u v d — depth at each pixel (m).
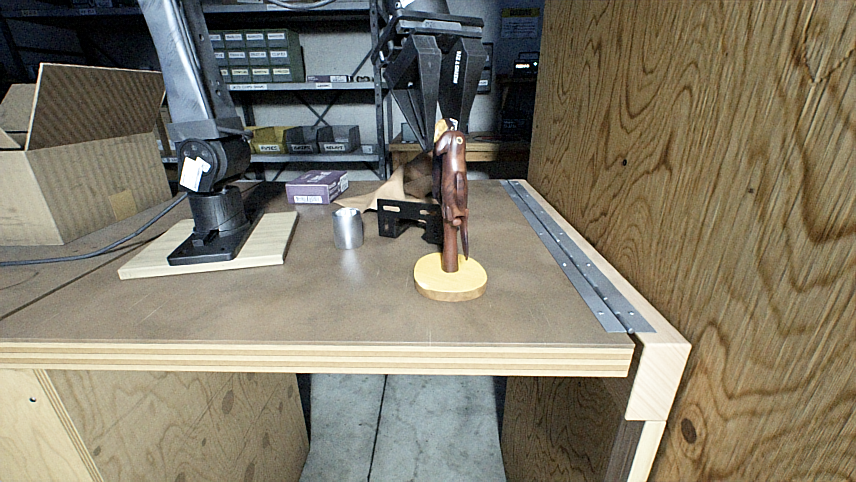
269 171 2.425
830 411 0.201
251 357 0.321
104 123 0.571
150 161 0.688
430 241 0.502
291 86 1.786
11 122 0.703
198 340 0.316
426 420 1.334
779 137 0.231
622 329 0.319
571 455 0.583
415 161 0.798
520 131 2.107
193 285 0.407
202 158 0.433
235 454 0.766
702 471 0.298
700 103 0.300
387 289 0.392
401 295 0.380
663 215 0.349
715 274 0.284
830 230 0.201
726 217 0.273
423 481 1.126
